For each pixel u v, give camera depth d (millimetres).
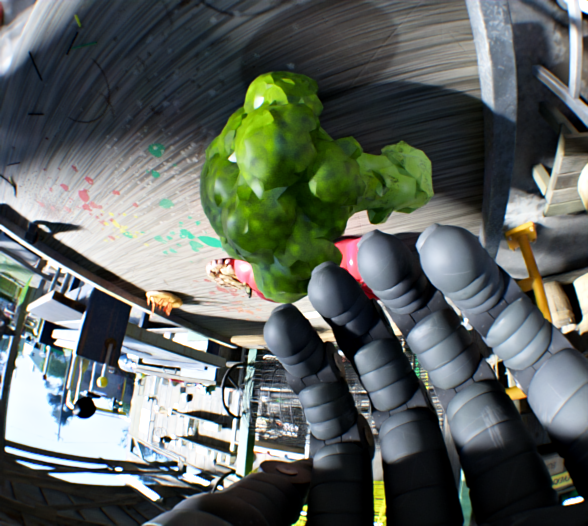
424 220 305
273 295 161
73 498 2326
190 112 201
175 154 243
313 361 72
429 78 157
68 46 120
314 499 51
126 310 802
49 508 1418
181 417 3403
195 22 130
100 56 139
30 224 341
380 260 57
